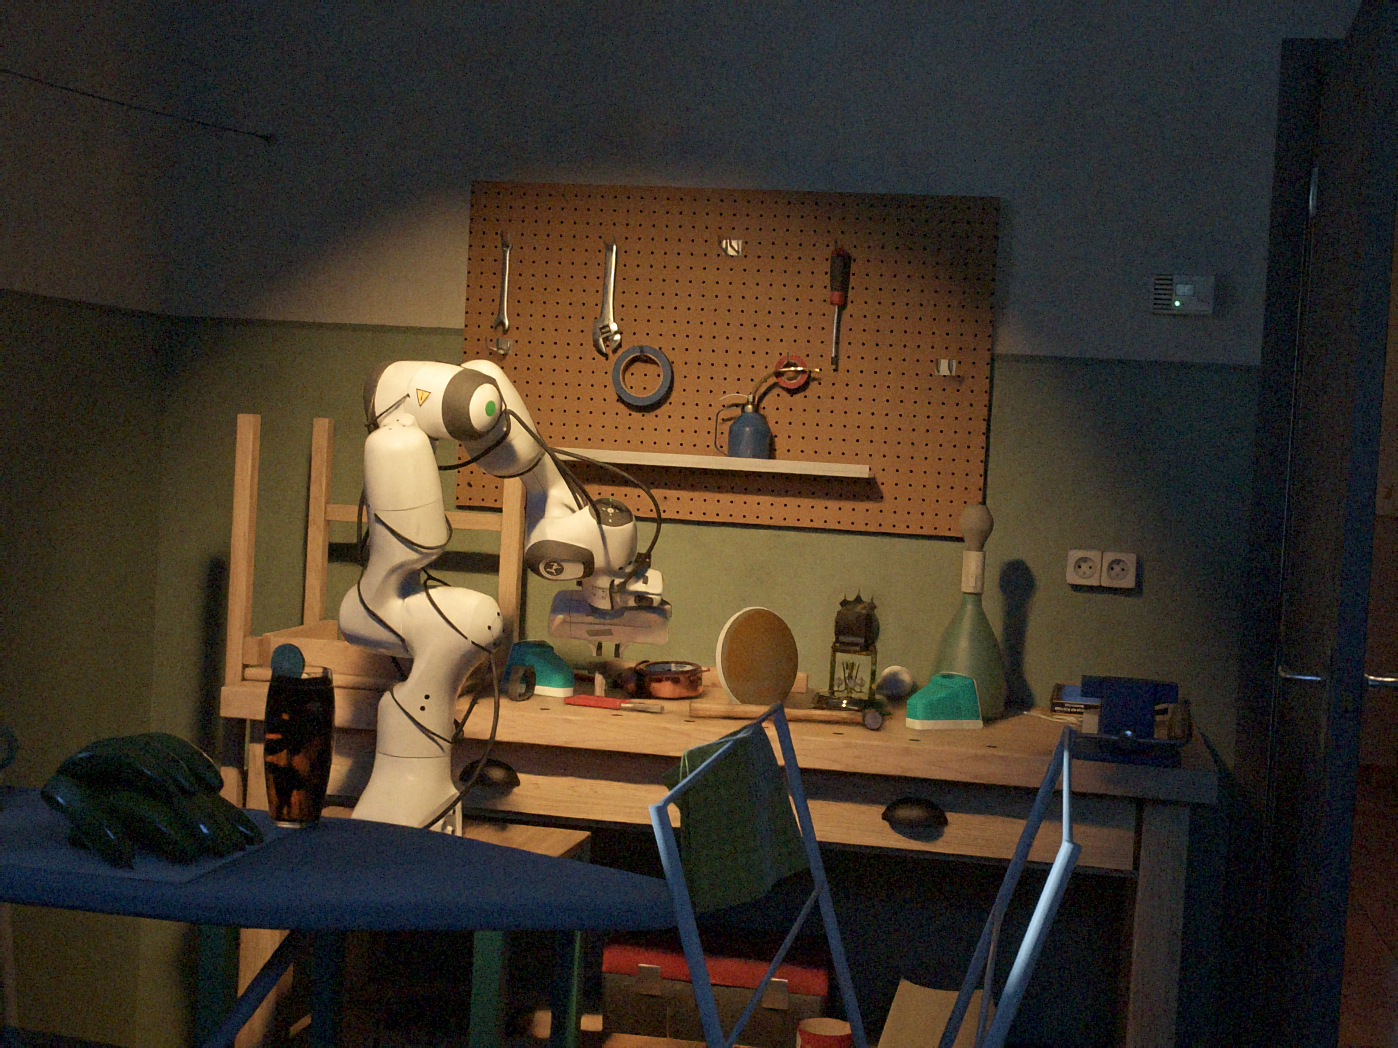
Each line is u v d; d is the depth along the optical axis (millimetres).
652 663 3399
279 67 3751
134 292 3667
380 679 3213
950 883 3548
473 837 2914
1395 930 5569
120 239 3600
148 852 1872
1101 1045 3504
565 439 3640
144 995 3860
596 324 3597
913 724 3129
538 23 3651
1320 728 2720
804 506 3557
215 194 3784
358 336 3736
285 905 1726
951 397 3500
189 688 3823
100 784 1869
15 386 3274
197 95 3785
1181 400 3446
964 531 3309
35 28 3266
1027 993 3527
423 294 3709
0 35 3162
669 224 3590
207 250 3790
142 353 3713
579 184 3621
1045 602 3501
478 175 3681
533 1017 3466
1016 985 1382
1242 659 3427
